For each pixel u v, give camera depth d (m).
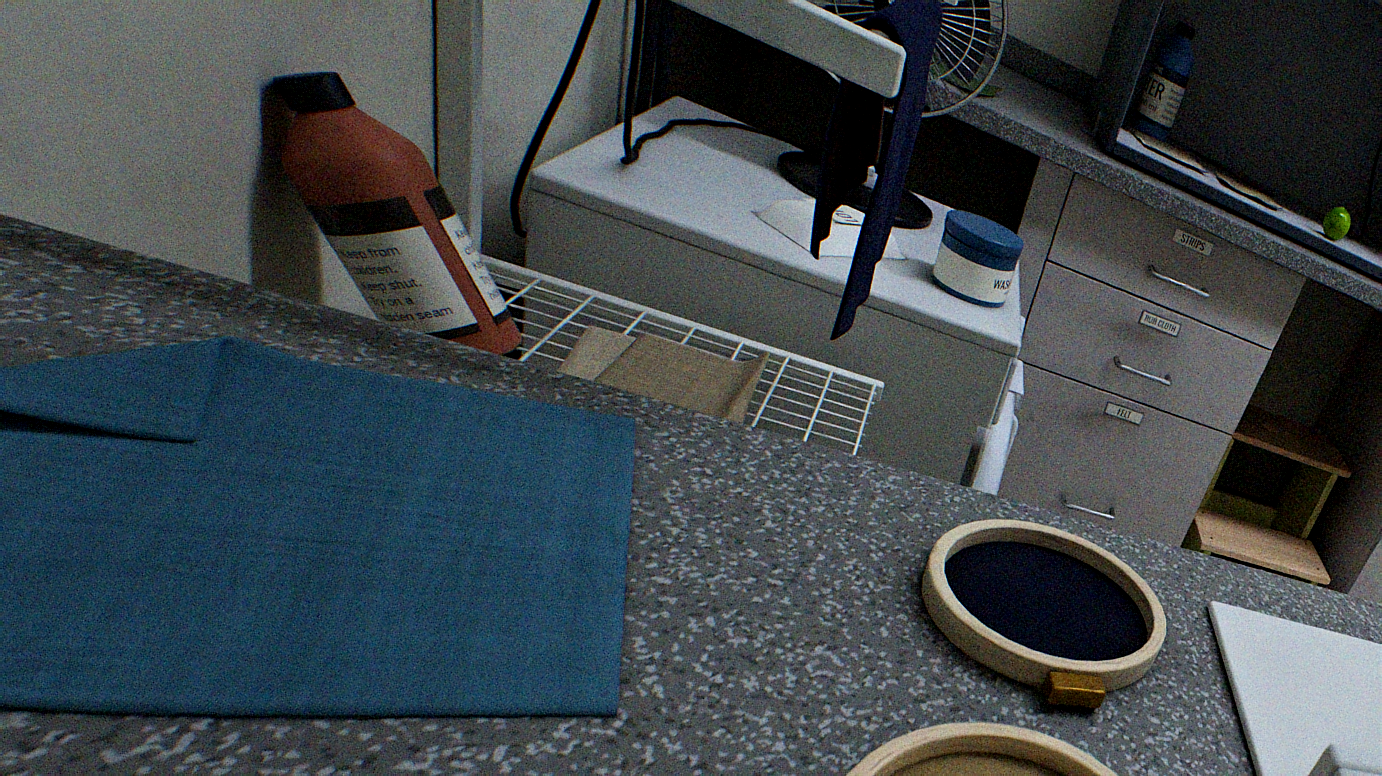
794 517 0.389
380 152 0.637
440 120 0.817
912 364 1.110
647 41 1.196
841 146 0.528
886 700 0.328
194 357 0.300
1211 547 2.105
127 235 0.534
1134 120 1.815
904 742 0.297
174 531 0.256
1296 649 0.477
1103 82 1.782
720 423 0.421
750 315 1.037
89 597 0.233
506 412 0.359
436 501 0.308
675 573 0.332
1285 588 0.543
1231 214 1.681
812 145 1.982
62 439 0.265
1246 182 1.938
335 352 0.346
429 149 0.821
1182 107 1.952
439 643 0.266
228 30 0.569
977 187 2.101
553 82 1.032
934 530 0.428
